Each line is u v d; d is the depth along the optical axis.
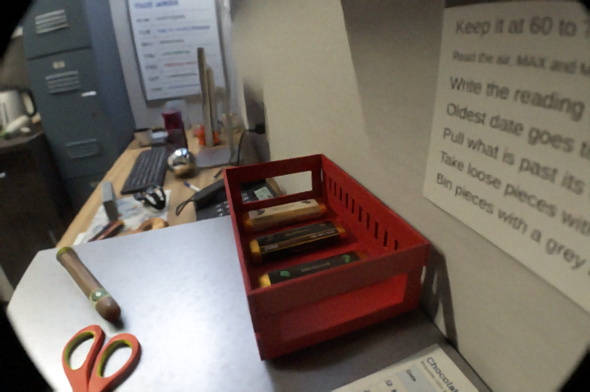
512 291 0.171
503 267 0.176
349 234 0.363
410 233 0.247
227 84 1.733
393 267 0.223
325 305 0.264
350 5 0.299
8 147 0.979
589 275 0.117
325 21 0.366
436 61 0.202
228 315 0.271
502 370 0.183
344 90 0.352
